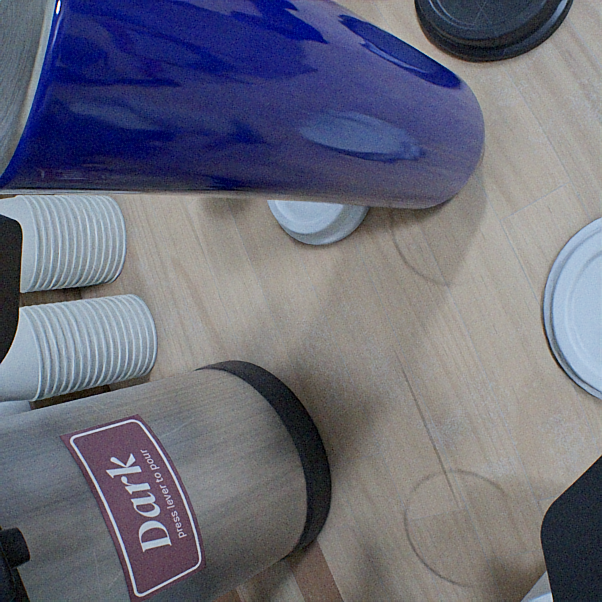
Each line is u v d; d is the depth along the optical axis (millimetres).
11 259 57
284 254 356
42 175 99
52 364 388
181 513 258
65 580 204
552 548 69
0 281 56
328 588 365
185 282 429
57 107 85
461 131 200
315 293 342
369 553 337
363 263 316
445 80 191
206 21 98
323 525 361
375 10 287
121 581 224
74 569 209
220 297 403
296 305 354
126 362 445
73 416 271
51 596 197
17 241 57
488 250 264
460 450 286
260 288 374
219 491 281
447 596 299
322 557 365
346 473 342
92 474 239
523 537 264
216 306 407
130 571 228
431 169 196
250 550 294
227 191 145
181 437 287
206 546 266
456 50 253
